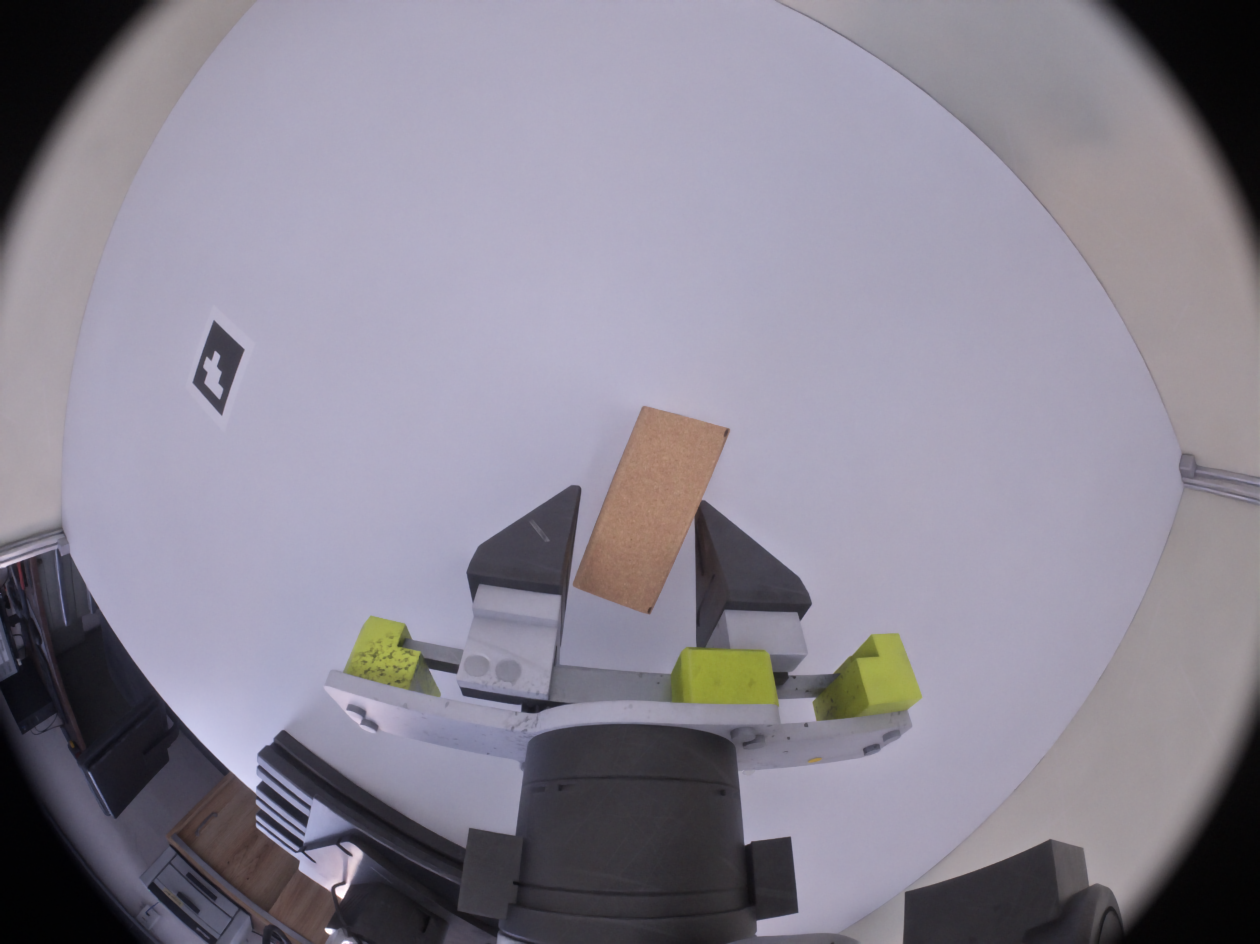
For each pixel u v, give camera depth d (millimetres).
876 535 218
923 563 220
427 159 194
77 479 234
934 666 230
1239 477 120
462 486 220
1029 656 229
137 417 220
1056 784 212
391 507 222
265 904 657
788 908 59
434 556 226
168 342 211
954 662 229
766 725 85
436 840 255
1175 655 154
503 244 201
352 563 228
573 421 214
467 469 218
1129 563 217
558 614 108
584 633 229
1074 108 95
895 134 183
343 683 87
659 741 80
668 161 193
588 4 174
